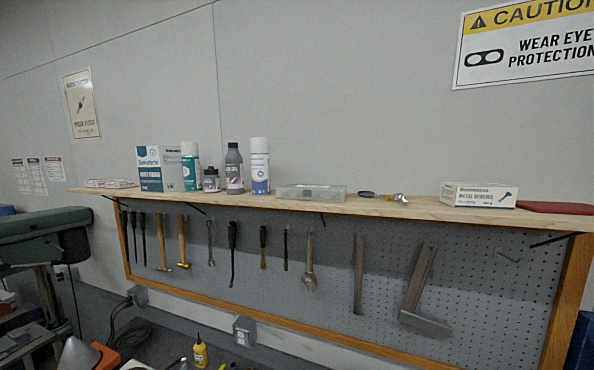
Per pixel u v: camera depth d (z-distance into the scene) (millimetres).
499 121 511
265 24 677
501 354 575
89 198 1230
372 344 702
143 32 866
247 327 880
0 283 2505
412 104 569
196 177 739
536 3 454
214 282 937
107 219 1200
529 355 552
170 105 882
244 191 701
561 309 502
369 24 574
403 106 578
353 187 665
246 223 815
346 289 709
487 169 535
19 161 1469
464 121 535
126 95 967
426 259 574
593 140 459
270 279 819
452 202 455
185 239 957
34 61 1191
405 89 569
